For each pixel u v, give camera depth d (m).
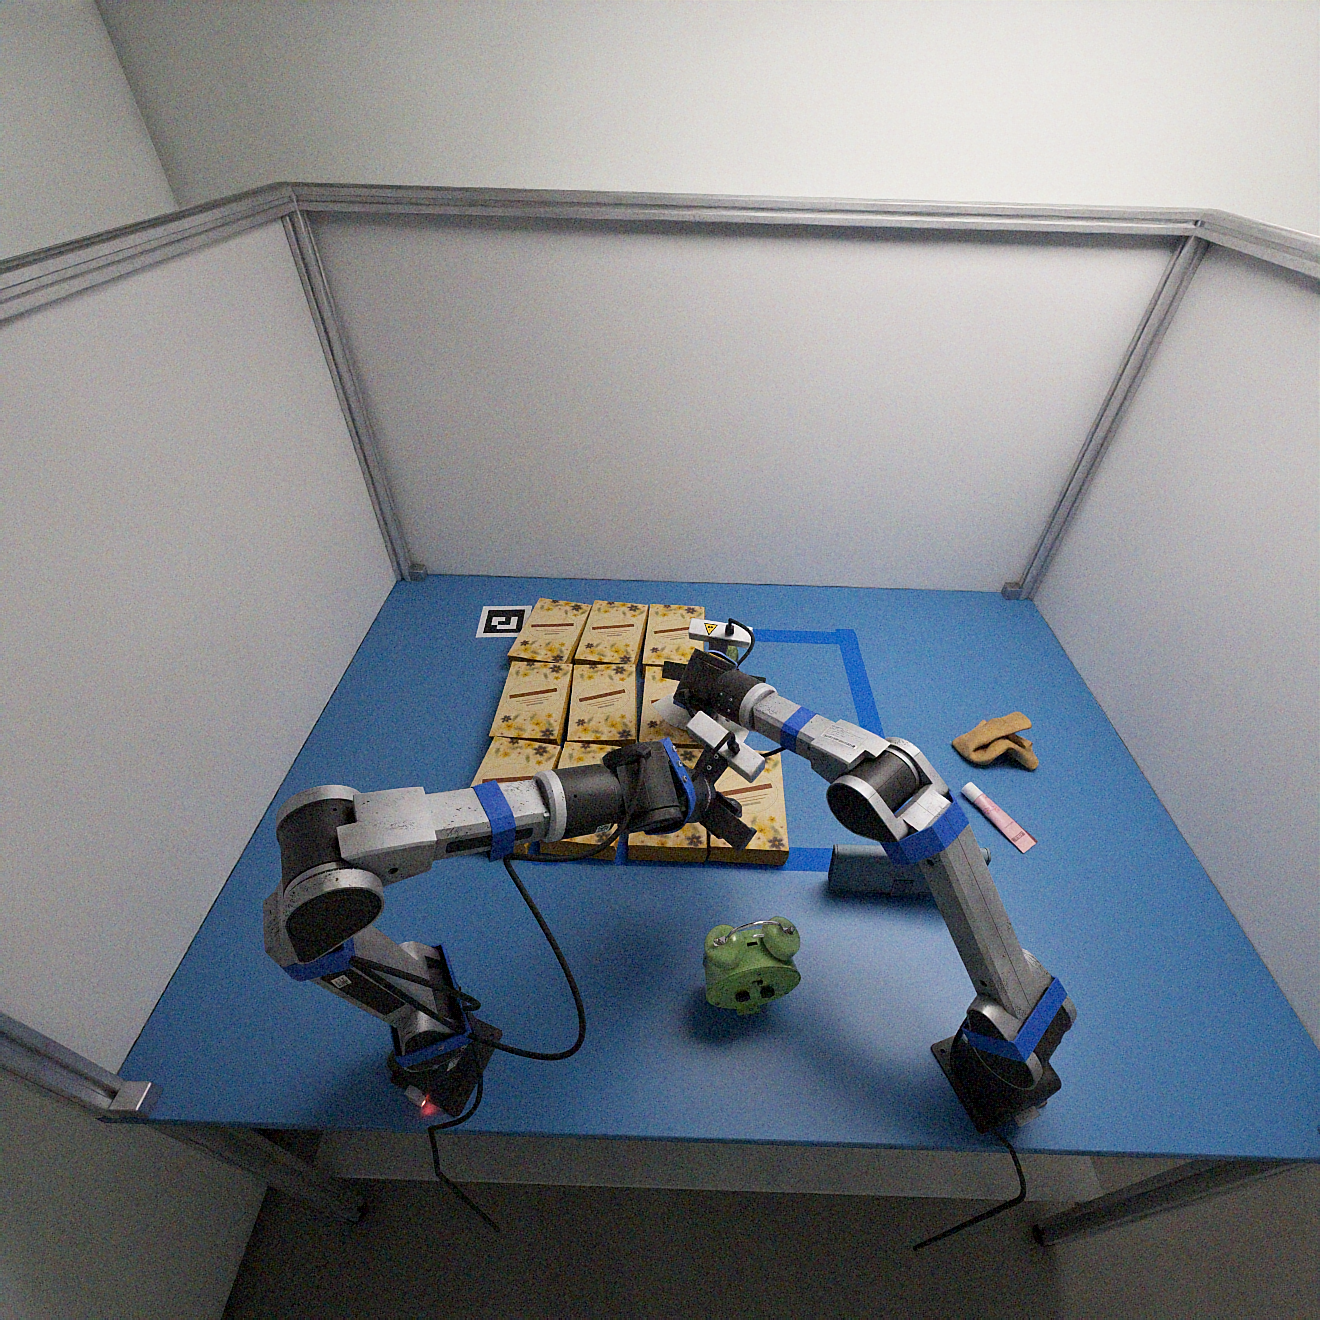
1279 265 0.845
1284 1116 0.712
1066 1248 1.237
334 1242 1.222
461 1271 1.197
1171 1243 1.246
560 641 1.210
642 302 1.054
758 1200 1.280
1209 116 1.020
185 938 0.816
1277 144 1.043
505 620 1.314
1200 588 0.956
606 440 1.212
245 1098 0.705
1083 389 1.130
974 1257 1.225
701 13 0.940
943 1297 1.184
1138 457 1.093
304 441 1.043
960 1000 0.794
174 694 0.786
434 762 1.046
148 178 1.029
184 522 0.793
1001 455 1.214
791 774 1.043
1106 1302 1.184
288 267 0.986
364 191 0.938
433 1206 1.264
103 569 0.683
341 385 1.129
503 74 0.983
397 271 1.033
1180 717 0.986
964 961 0.642
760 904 0.880
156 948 0.770
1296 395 0.816
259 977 0.798
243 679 0.912
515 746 1.021
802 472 1.246
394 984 0.562
